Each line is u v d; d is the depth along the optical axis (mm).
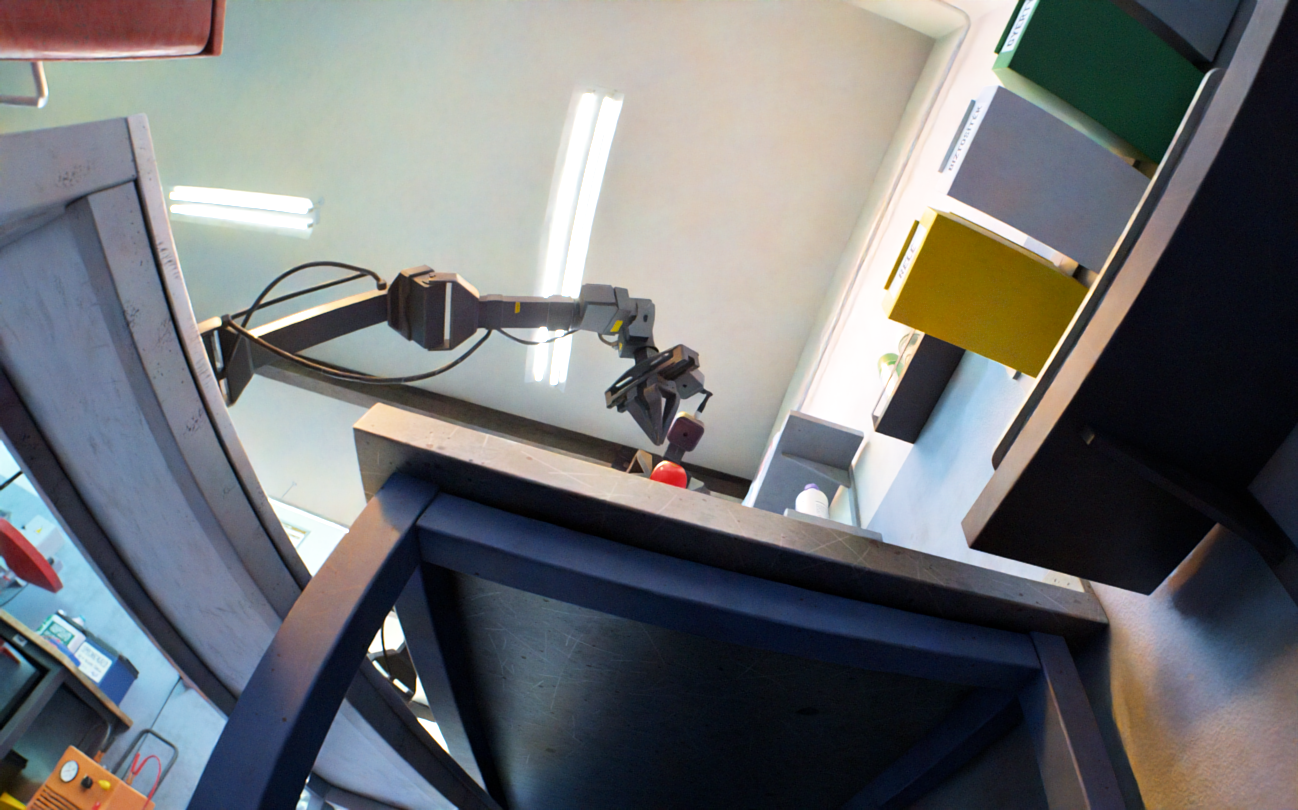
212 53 165
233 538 253
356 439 333
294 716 198
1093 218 578
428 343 581
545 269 2302
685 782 700
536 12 1735
